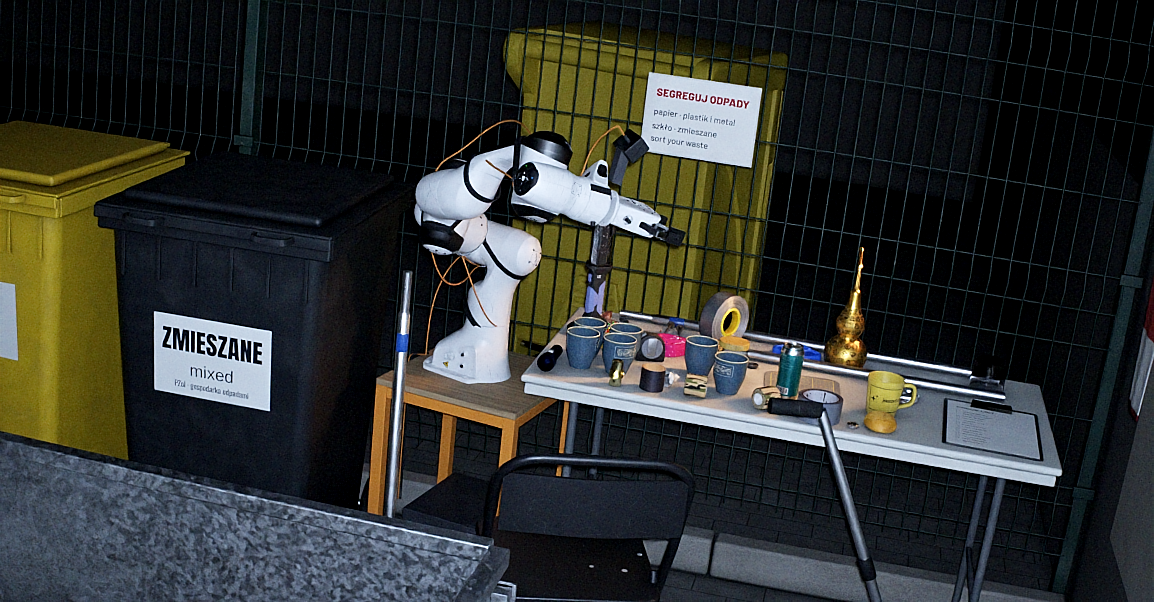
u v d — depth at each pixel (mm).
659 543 4068
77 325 3572
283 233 3212
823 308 6895
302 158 8904
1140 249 3637
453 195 3063
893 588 3946
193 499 2276
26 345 3492
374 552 2225
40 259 3402
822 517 4542
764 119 5224
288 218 3256
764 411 3231
